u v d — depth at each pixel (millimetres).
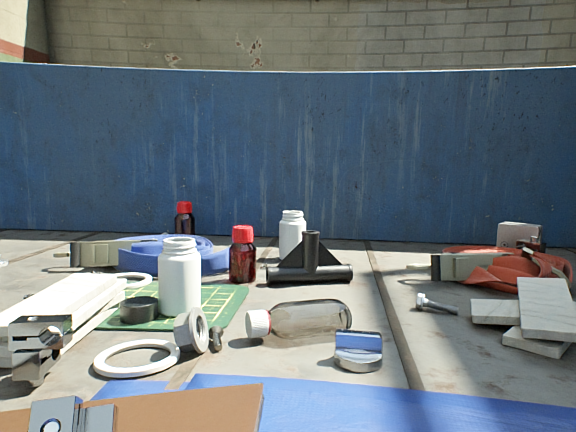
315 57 2981
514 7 2858
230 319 560
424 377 439
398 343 507
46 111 1099
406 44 2929
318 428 351
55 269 794
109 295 555
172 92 1070
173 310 563
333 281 741
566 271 764
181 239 590
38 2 3021
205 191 1095
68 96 1090
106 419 280
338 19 2940
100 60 3093
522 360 484
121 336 520
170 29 3030
